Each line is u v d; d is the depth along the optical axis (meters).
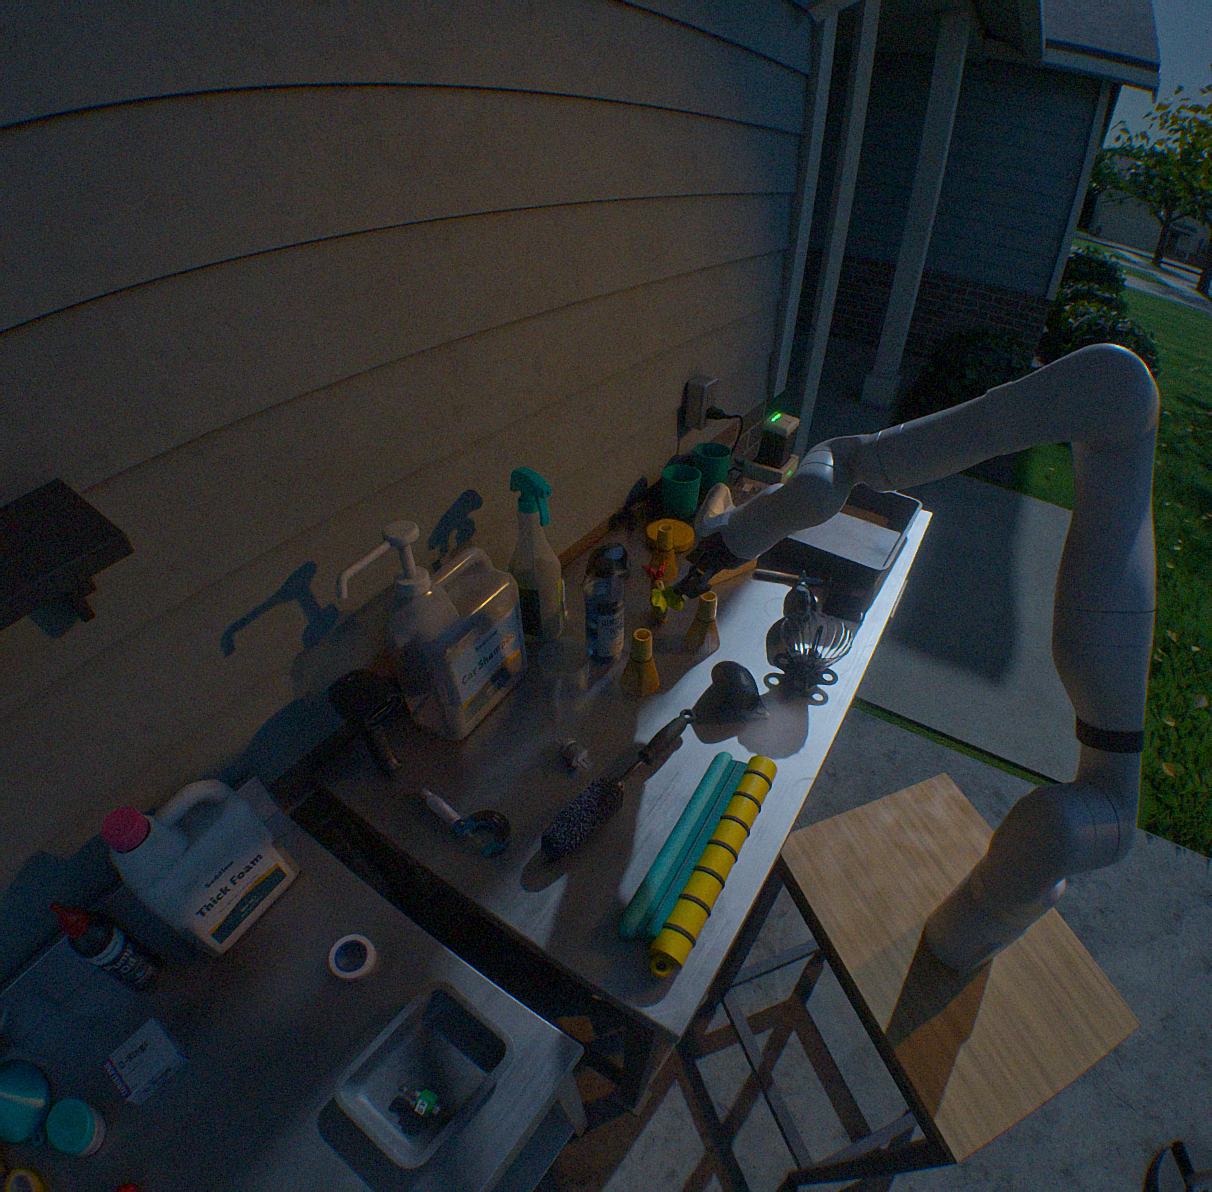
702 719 0.919
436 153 0.615
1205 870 1.543
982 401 0.539
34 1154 0.388
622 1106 1.156
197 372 0.502
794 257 1.600
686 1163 1.067
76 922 0.475
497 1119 0.510
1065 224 3.793
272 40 0.408
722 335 1.457
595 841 0.757
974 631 2.397
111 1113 0.449
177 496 0.533
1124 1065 1.148
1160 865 1.572
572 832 0.718
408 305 0.678
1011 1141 1.056
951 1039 0.624
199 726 0.644
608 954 0.648
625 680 0.976
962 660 2.262
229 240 0.471
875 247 4.651
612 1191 1.021
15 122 0.278
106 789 0.549
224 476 0.570
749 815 0.752
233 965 0.599
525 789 0.813
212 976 0.585
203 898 0.557
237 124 0.430
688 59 0.905
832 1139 1.097
